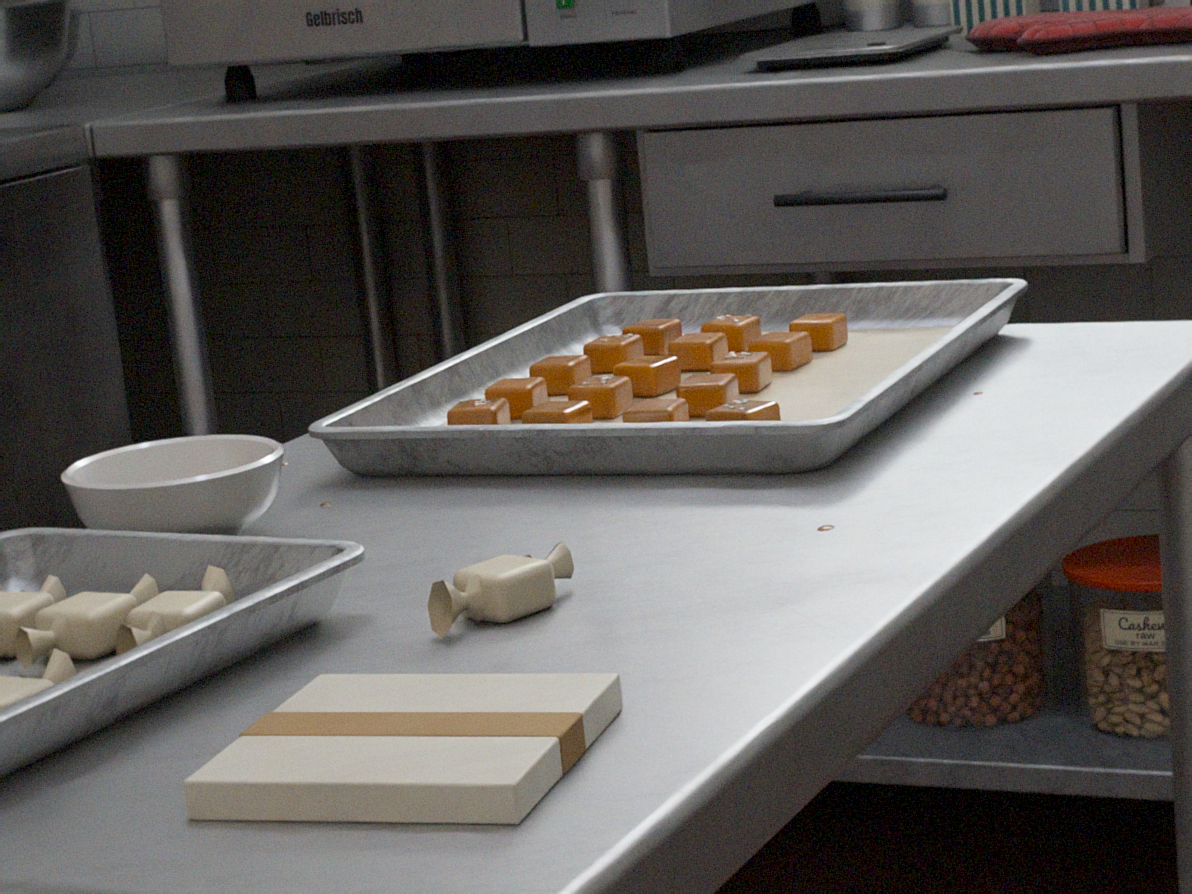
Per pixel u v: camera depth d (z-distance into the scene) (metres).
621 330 1.476
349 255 3.634
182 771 0.818
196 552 1.007
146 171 2.943
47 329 2.856
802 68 2.677
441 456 1.176
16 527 2.811
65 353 2.884
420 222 3.575
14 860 0.755
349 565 0.957
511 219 3.516
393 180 3.578
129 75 3.698
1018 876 2.963
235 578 0.997
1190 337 1.330
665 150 2.652
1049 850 3.029
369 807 0.755
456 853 0.726
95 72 3.741
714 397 1.230
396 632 0.947
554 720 0.790
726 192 2.635
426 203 3.473
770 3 2.946
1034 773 2.656
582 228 3.475
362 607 0.985
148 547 1.018
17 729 0.818
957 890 2.941
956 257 2.550
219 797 0.768
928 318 1.410
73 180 2.895
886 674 0.892
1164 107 2.557
